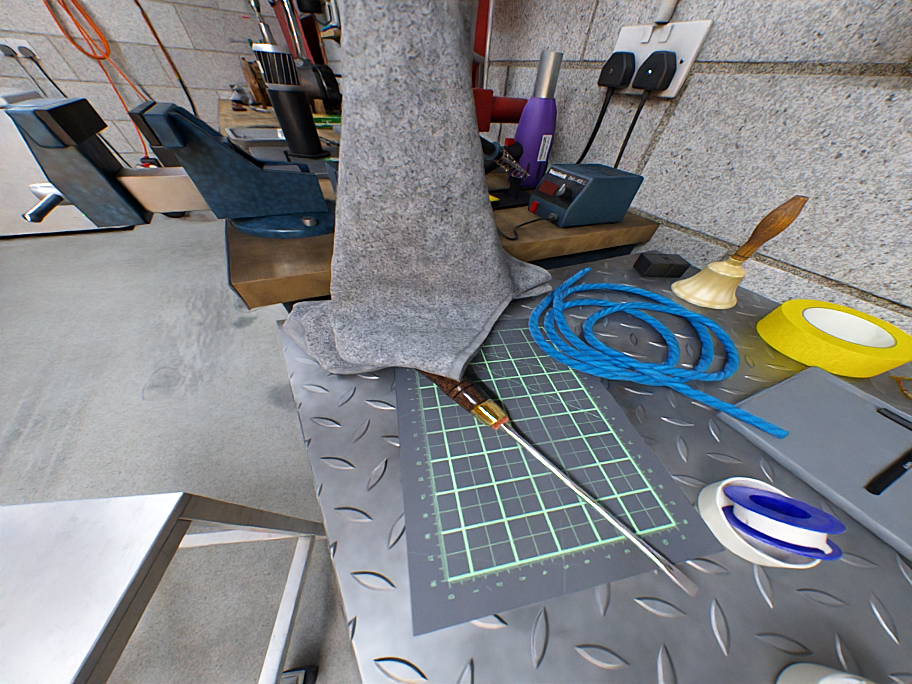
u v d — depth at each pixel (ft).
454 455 0.701
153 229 7.030
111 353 4.072
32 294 4.910
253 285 0.972
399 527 0.590
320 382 0.849
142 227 7.070
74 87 6.096
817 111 1.094
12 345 4.059
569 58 1.783
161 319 4.664
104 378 3.755
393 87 0.528
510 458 0.705
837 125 1.069
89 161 0.896
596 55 1.647
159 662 2.033
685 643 0.492
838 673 0.437
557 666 0.462
